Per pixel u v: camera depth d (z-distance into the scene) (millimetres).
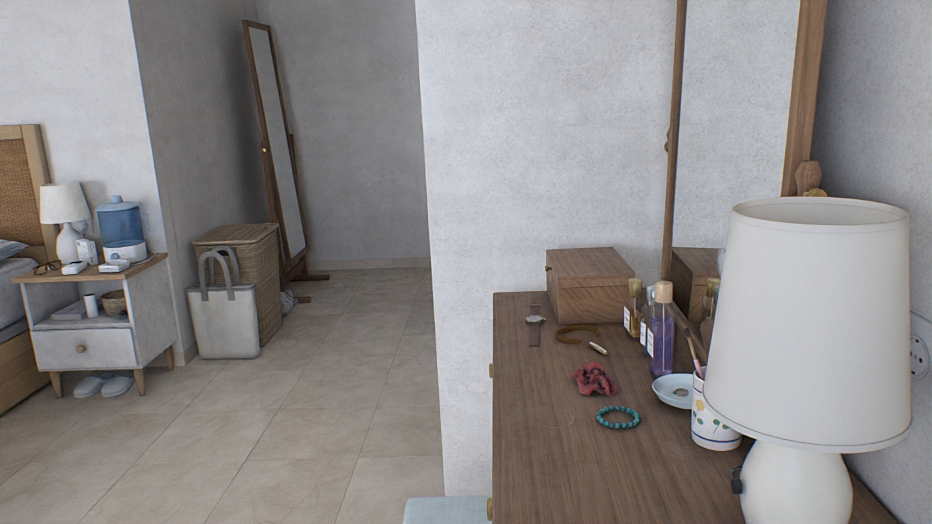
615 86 1705
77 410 2919
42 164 3078
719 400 687
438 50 1698
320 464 2411
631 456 931
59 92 3042
